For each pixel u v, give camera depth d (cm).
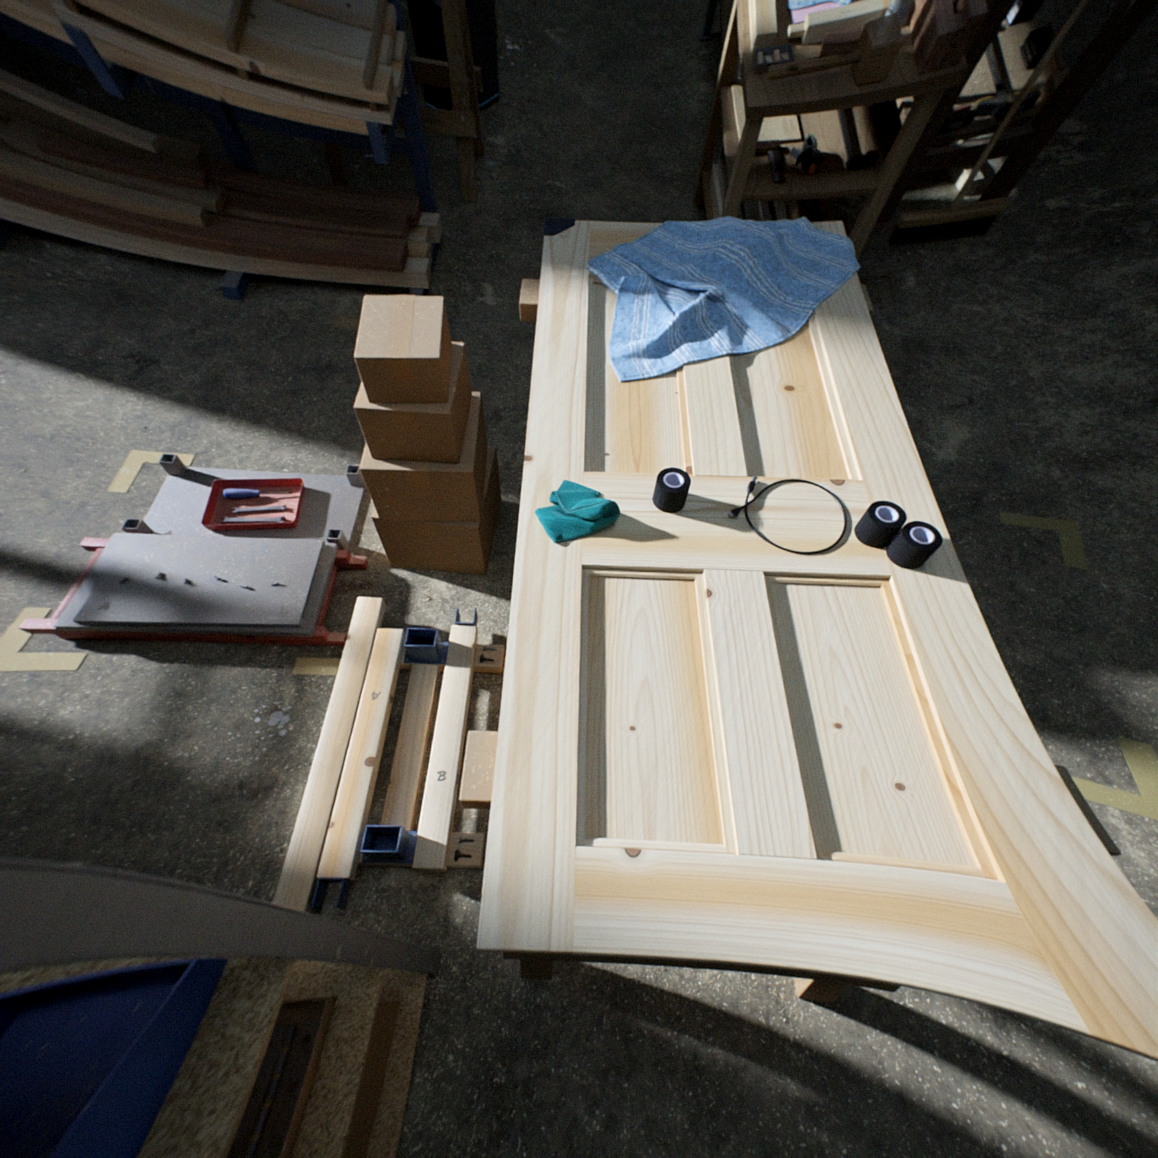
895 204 292.4
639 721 83.2
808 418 116.2
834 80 219.5
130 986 58.9
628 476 105.4
